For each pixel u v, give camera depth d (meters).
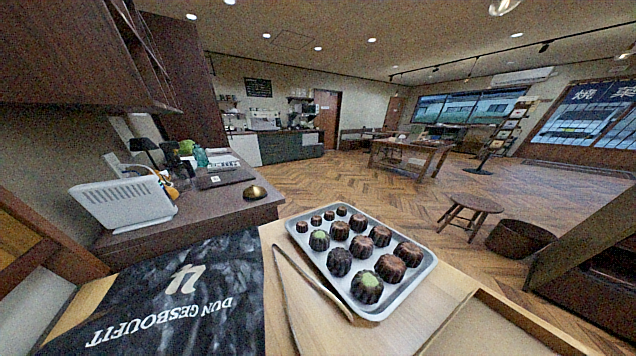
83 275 0.291
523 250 1.061
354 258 0.351
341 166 3.261
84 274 0.291
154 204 0.394
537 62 2.995
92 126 0.497
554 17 1.645
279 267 0.331
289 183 2.423
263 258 0.352
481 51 2.491
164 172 0.558
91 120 0.502
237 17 1.637
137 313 0.226
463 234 1.363
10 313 0.207
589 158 3.175
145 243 0.375
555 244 1.030
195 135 1.312
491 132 4.117
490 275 1.009
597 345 0.699
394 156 4.090
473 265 1.078
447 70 3.498
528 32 1.935
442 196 2.018
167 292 0.256
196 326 0.235
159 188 0.385
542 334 0.217
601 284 0.703
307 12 1.561
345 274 0.315
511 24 1.767
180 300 0.249
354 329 0.234
